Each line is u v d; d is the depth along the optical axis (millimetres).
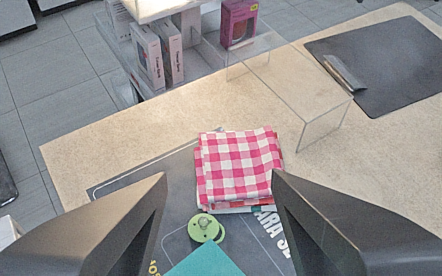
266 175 544
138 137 603
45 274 69
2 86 1900
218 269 370
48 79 1939
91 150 585
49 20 2257
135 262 113
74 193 537
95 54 2068
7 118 1769
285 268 482
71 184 546
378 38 783
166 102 651
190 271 367
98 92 1891
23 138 1699
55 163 567
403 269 69
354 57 740
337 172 576
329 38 774
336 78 700
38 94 1871
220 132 611
